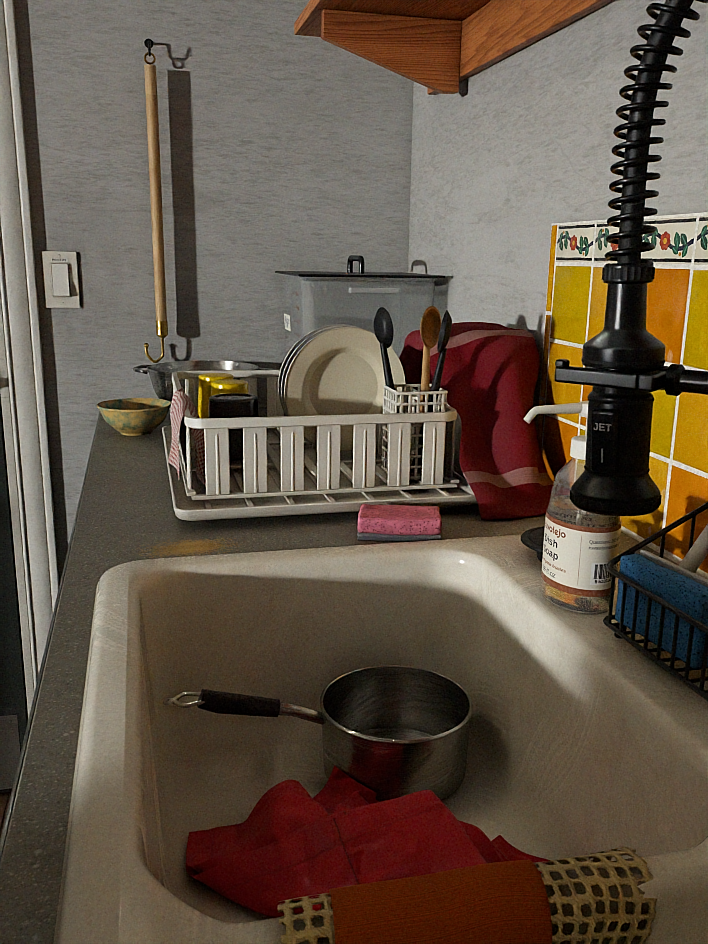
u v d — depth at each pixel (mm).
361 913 456
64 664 734
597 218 1170
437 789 853
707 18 934
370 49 1526
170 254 1859
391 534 1062
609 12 1121
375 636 1000
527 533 986
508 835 816
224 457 1138
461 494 1219
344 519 1148
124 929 433
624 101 1095
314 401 1380
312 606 975
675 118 995
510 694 892
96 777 557
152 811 660
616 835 696
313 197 1902
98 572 944
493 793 875
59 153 1760
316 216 1914
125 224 1822
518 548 1008
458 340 1298
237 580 948
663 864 510
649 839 653
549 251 1309
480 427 1263
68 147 1761
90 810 524
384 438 1259
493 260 1515
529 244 1374
